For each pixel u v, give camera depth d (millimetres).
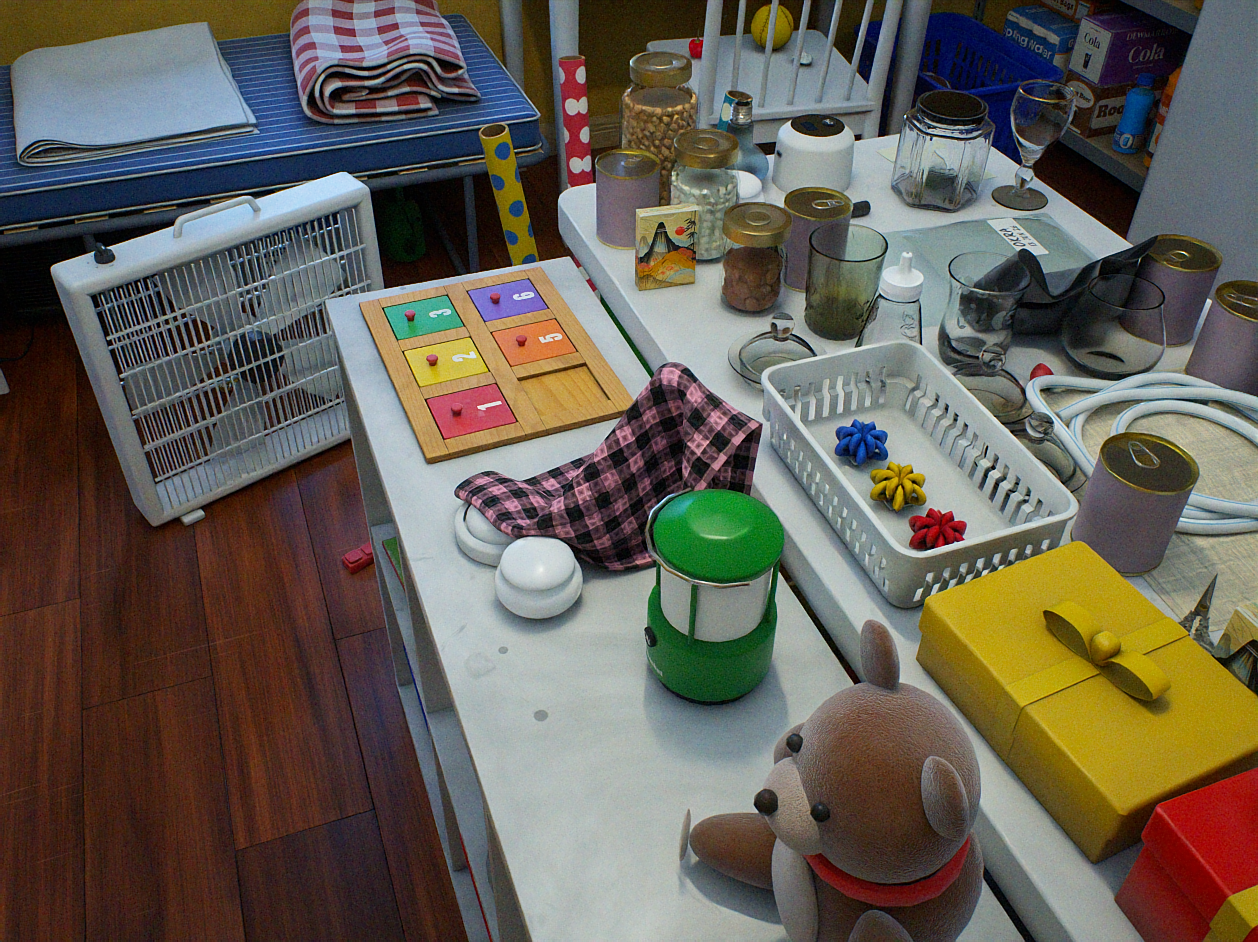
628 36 3095
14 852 1553
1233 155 2430
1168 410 1096
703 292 1265
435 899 1506
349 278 2018
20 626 1863
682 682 862
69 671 1793
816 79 2474
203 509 2082
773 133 2392
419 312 1286
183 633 1855
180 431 1950
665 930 742
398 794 1628
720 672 845
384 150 2305
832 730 603
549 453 1112
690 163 1234
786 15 2543
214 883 1521
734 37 2664
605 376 1195
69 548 2002
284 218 1878
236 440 2100
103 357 1790
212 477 2086
